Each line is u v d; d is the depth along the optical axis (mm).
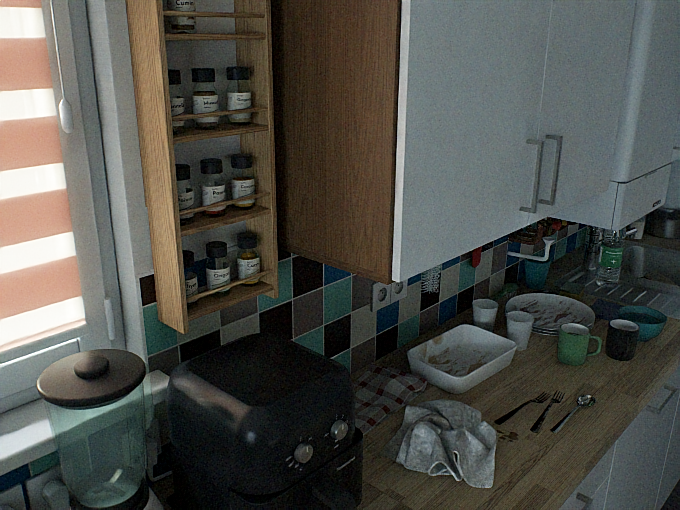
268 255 1270
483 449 1362
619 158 1827
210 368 1105
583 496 1410
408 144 1068
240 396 1022
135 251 1128
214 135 1090
